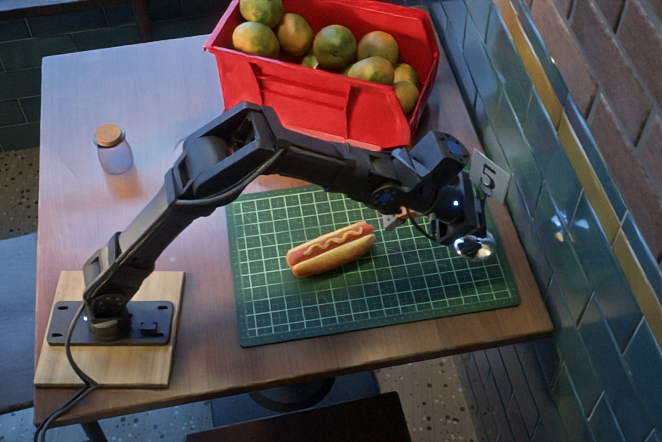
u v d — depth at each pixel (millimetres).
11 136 2529
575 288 1235
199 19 2328
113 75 1690
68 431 2031
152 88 1666
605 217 1093
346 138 1561
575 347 1274
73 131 1599
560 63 1158
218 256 1422
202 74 1688
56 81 1681
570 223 1221
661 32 892
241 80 1535
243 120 1110
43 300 1374
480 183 1311
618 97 1005
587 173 1127
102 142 1469
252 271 1400
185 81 1677
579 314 1236
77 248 1436
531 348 1484
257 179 1523
